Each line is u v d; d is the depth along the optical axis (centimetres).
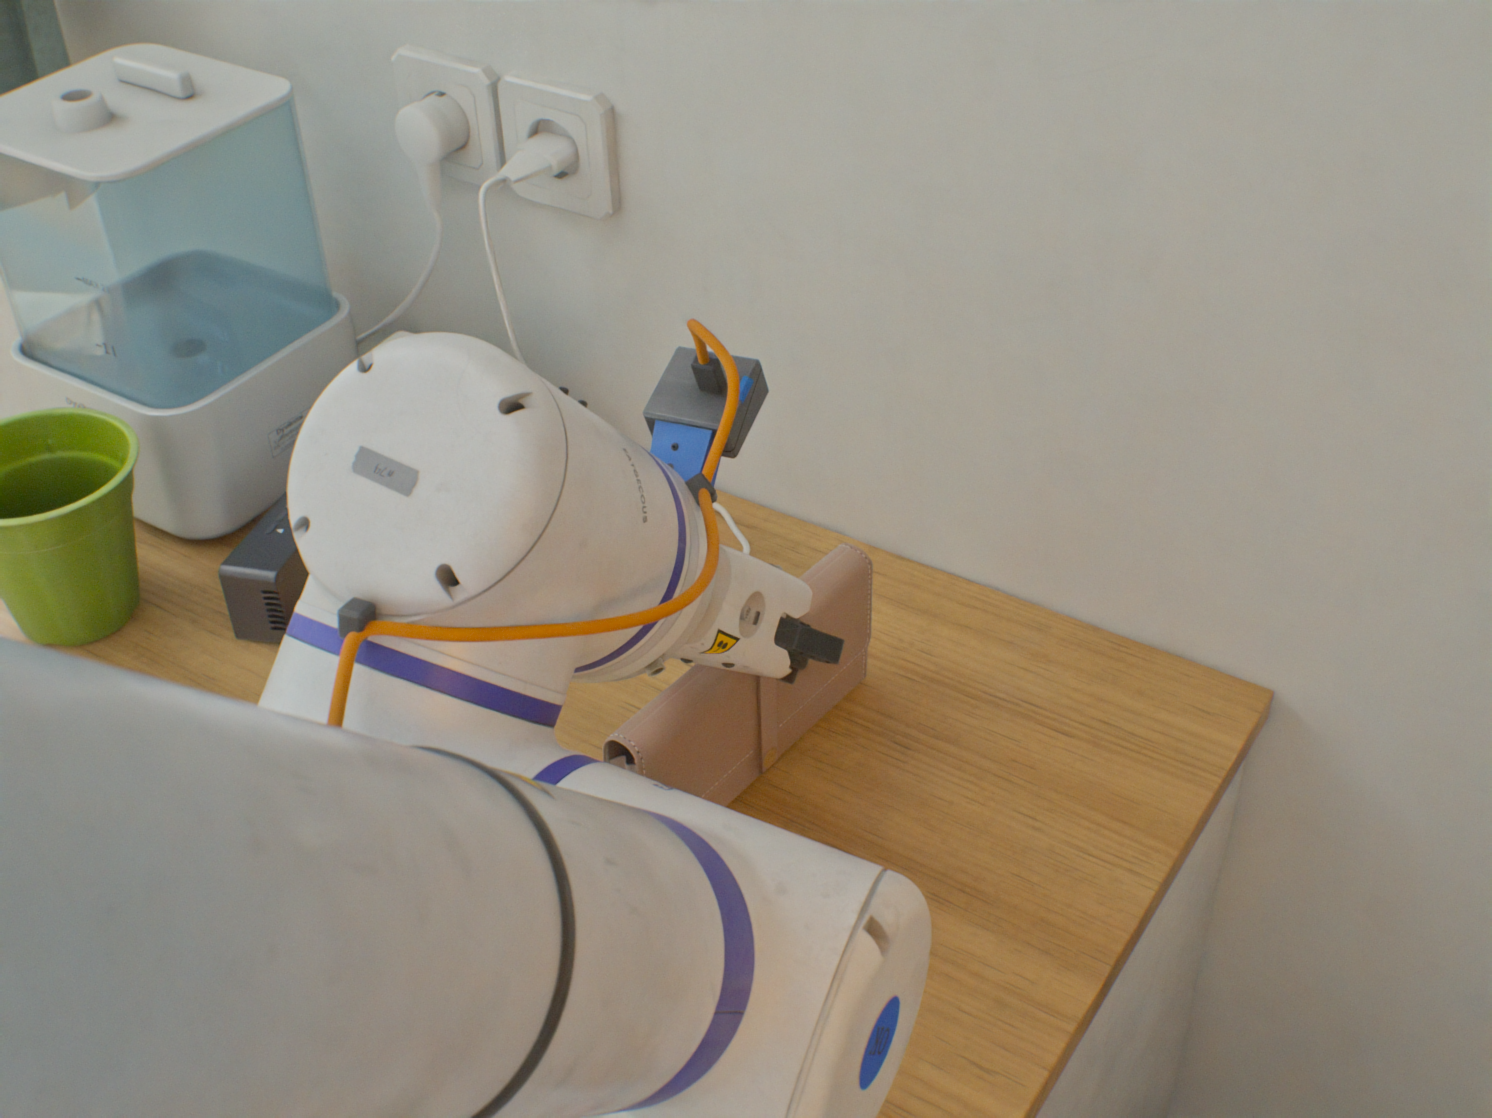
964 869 85.9
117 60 103.3
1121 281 87.6
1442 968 100.2
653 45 96.4
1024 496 98.8
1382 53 74.3
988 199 89.5
